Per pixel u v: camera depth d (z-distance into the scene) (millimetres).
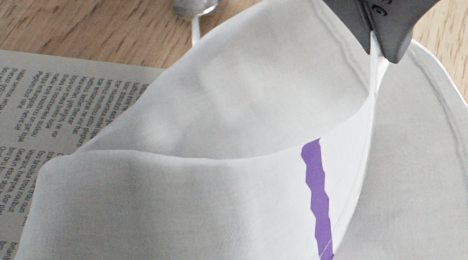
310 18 422
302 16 422
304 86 426
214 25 485
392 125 379
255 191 377
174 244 364
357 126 347
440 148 372
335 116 419
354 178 328
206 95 416
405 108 373
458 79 474
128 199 365
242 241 365
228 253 363
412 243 363
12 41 459
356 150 337
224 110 415
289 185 372
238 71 422
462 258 354
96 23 476
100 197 362
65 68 449
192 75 418
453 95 355
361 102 426
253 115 416
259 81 423
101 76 448
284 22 424
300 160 376
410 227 367
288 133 410
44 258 348
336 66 429
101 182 364
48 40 463
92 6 485
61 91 437
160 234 364
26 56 452
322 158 366
